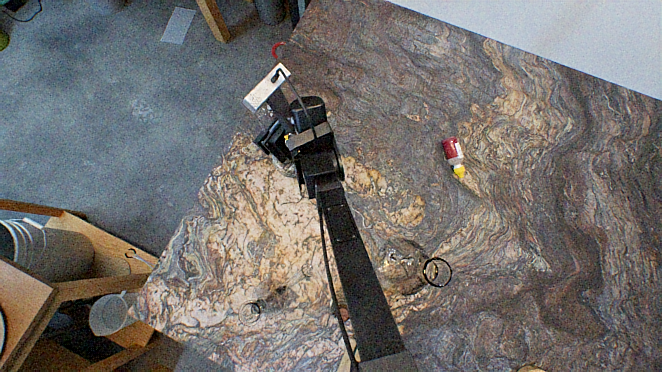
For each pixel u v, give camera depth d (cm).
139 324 126.0
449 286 65.7
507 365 61.7
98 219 150.7
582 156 73.7
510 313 64.3
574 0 65.4
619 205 70.5
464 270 66.6
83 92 169.6
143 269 131.9
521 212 70.1
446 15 82.2
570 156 73.7
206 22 182.3
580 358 62.0
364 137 75.0
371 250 67.8
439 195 71.1
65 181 155.9
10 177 156.4
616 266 66.9
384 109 77.1
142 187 155.1
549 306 64.7
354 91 78.5
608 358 62.0
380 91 78.5
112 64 174.5
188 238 68.4
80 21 182.5
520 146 74.4
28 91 169.8
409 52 81.6
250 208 70.3
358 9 85.4
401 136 75.1
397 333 20.0
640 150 74.2
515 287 65.7
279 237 68.5
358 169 72.8
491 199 70.9
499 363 61.8
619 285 65.8
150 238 148.2
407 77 79.6
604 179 72.2
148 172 157.2
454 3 78.0
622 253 67.6
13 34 180.0
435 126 75.8
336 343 62.8
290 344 62.7
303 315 64.2
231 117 165.6
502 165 73.1
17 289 66.6
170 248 67.9
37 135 162.7
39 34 180.0
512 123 76.1
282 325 63.7
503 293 65.4
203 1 148.8
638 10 62.0
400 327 63.6
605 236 68.6
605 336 63.1
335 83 79.1
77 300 120.1
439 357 62.1
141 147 160.9
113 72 173.1
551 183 71.9
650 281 66.0
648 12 61.6
